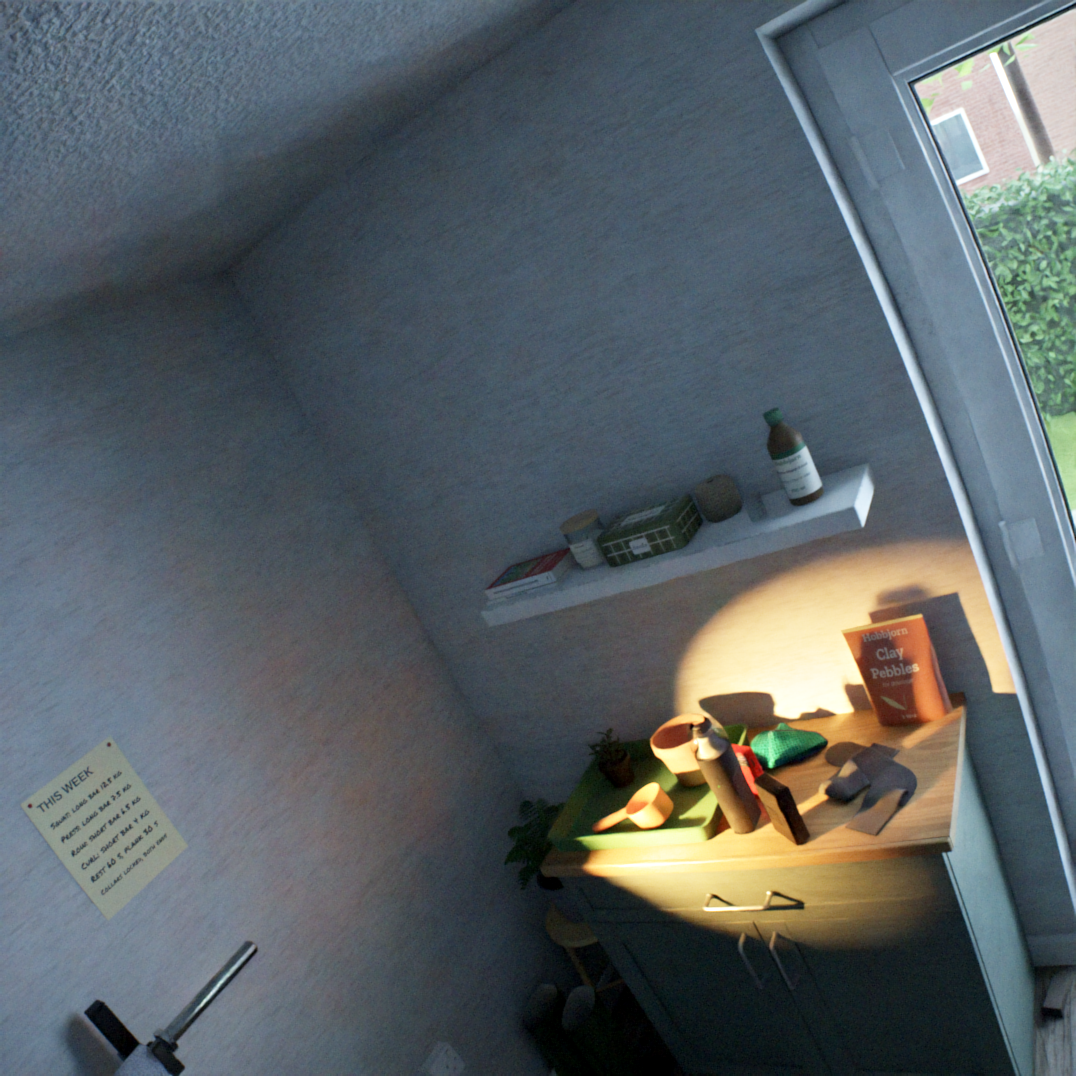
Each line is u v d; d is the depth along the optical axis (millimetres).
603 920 1693
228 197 1411
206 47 858
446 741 2074
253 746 1642
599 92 1346
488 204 1533
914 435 1366
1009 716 1500
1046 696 1608
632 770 1829
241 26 854
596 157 1402
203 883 1466
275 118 1175
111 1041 1185
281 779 1672
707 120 1290
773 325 1397
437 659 2127
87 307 1554
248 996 1461
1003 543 1523
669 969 1684
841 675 1636
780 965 1461
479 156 1497
